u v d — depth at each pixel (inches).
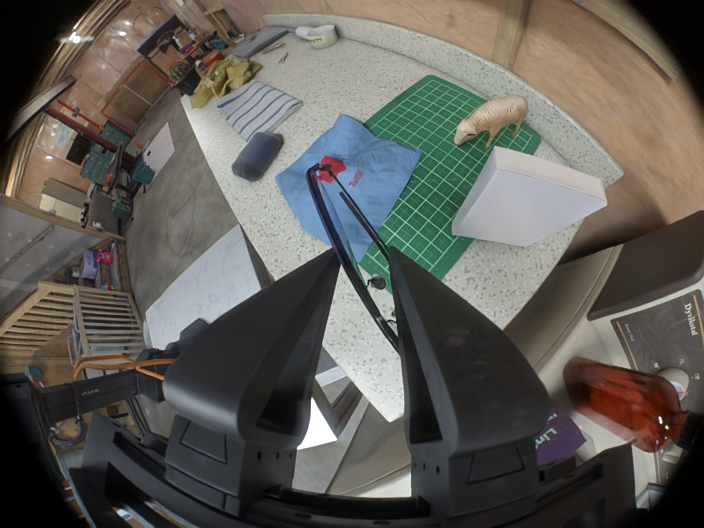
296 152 16.64
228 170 18.14
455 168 13.68
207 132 20.76
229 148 18.84
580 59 5.22
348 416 16.65
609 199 10.60
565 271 14.40
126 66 64.36
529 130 12.94
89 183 103.45
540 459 4.96
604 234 12.94
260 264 18.12
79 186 94.14
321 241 14.76
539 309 14.20
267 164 16.50
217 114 21.18
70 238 45.31
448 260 12.85
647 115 3.53
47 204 57.38
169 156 77.66
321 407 14.20
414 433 2.37
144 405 57.89
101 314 47.16
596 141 8.40
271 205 16.15
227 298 16.73
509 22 6.92
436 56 14.16
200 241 60.47
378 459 12.50
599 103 6.40
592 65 4.81
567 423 5.44
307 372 2.65
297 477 42.29
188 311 17.58
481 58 11.18
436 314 2.05
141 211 75.97
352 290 13.81
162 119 95.03
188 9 35.09
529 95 10.57
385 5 12.43
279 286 2.50
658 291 3.77
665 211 5.45
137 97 94.75
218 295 16.99
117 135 95.24
